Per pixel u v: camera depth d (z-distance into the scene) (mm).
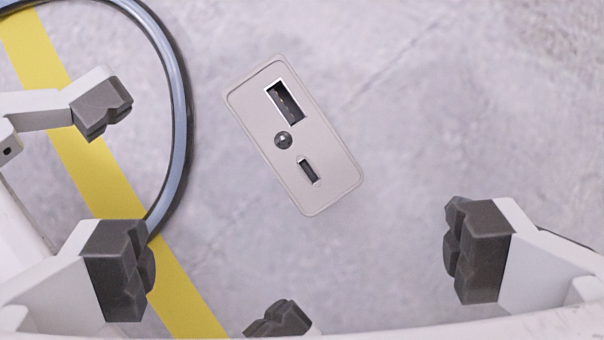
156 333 247
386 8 237
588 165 248
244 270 246
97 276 90
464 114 243
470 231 90
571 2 239
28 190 238
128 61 234
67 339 55
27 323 69
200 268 245
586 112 245
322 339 56
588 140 246
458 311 252
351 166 132
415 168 244
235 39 236
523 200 248
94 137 143
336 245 246
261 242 245
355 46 238
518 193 247
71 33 232
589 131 246
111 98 133
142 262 102
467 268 95
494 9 239
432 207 246
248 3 234
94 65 234
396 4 237
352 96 240
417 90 241
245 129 130
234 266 245
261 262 246
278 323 141
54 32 231
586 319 53
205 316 247
